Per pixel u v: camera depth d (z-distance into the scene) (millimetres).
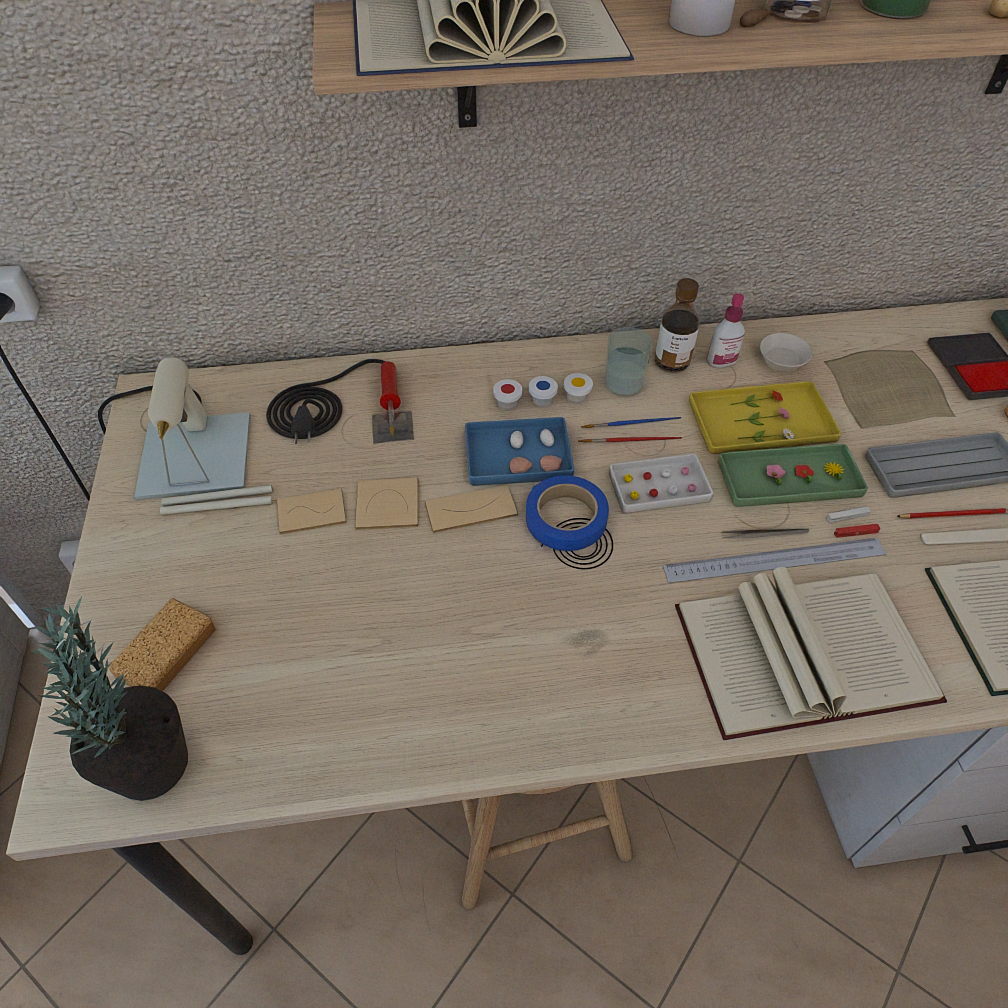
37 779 905
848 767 1525
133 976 1442
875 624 1017
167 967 1451
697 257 1318
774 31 917
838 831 1593
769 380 1320
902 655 990
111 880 1543
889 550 1106
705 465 1203
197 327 1290
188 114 1044
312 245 1209
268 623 1031
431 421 1259
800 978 1443
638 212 1241
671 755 924
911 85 1146
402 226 1205
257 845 1583
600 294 1348
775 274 1366
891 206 1295
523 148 1139
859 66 1115
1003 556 1100
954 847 1529
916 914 1509
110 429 1246
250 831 1600
